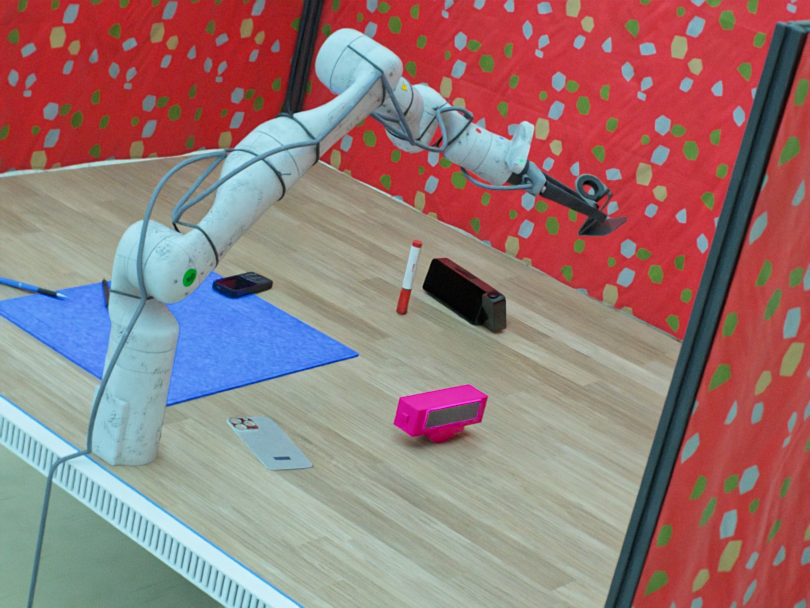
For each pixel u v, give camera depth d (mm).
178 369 2842
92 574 3188
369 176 3882
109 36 3541
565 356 3244
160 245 2421
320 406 2840
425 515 2587
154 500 2460
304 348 3020
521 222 3642
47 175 3522
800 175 1831
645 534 1938
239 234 2498
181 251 2419
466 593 2412
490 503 2663
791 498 2162
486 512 2635
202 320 3035
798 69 1745
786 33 1754
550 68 3543
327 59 2615
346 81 2608
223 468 2586
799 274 1930
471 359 3140
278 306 3172
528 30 3562
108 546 3285
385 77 2594
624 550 1959
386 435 2796
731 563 2089
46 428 2587
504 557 2524
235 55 3814
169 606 3148
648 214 3449
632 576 1957
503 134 3639
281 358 2964
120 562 3244
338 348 3050
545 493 2731
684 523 1960
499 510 2649
